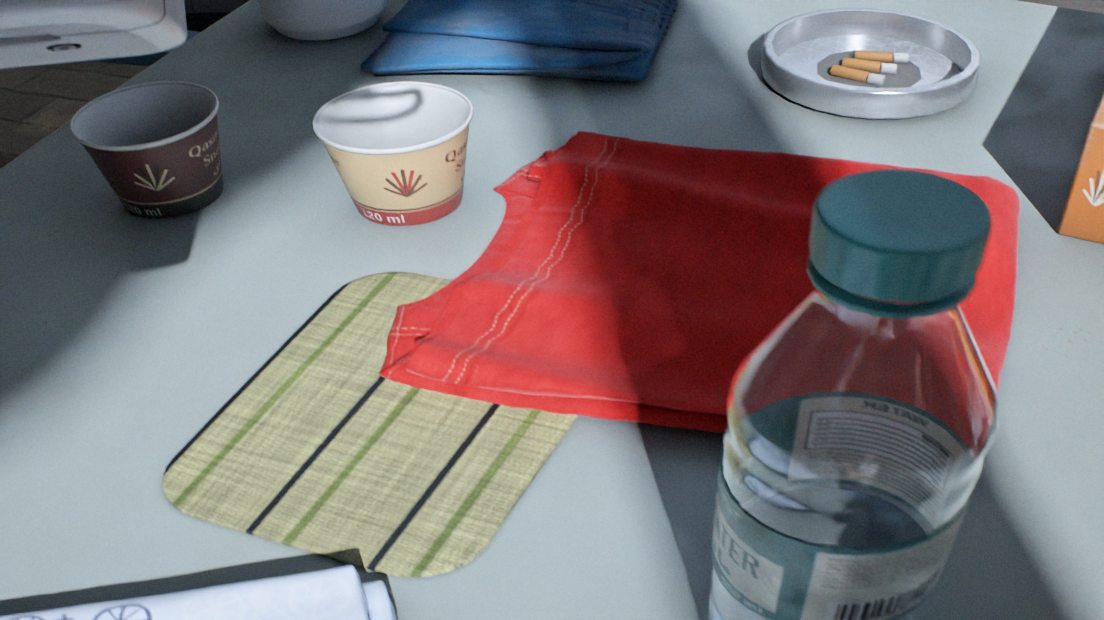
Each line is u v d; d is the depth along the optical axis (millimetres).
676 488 451
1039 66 685
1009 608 400
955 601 404
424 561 427
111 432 486
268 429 481
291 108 679
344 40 742
